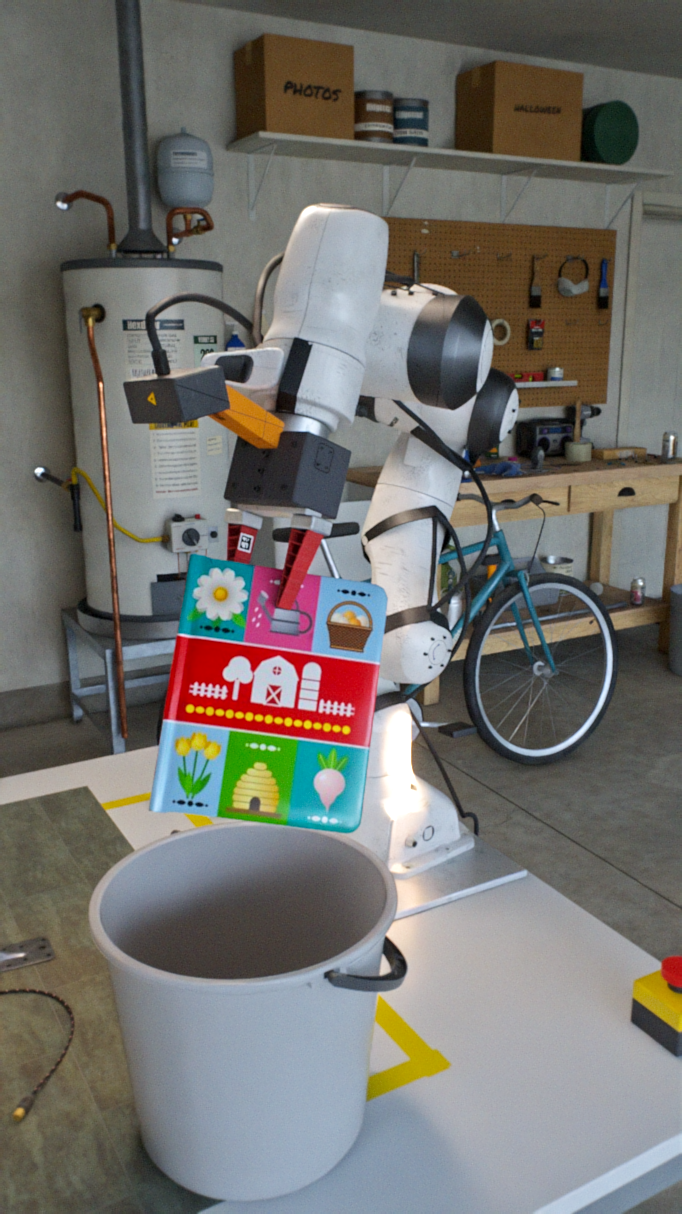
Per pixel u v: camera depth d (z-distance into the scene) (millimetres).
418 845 1426
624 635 4988
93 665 3970
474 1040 1082
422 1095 1004
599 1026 1103
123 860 972
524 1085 1017
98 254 3624
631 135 4290
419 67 4056
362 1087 923
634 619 4559
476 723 3327
